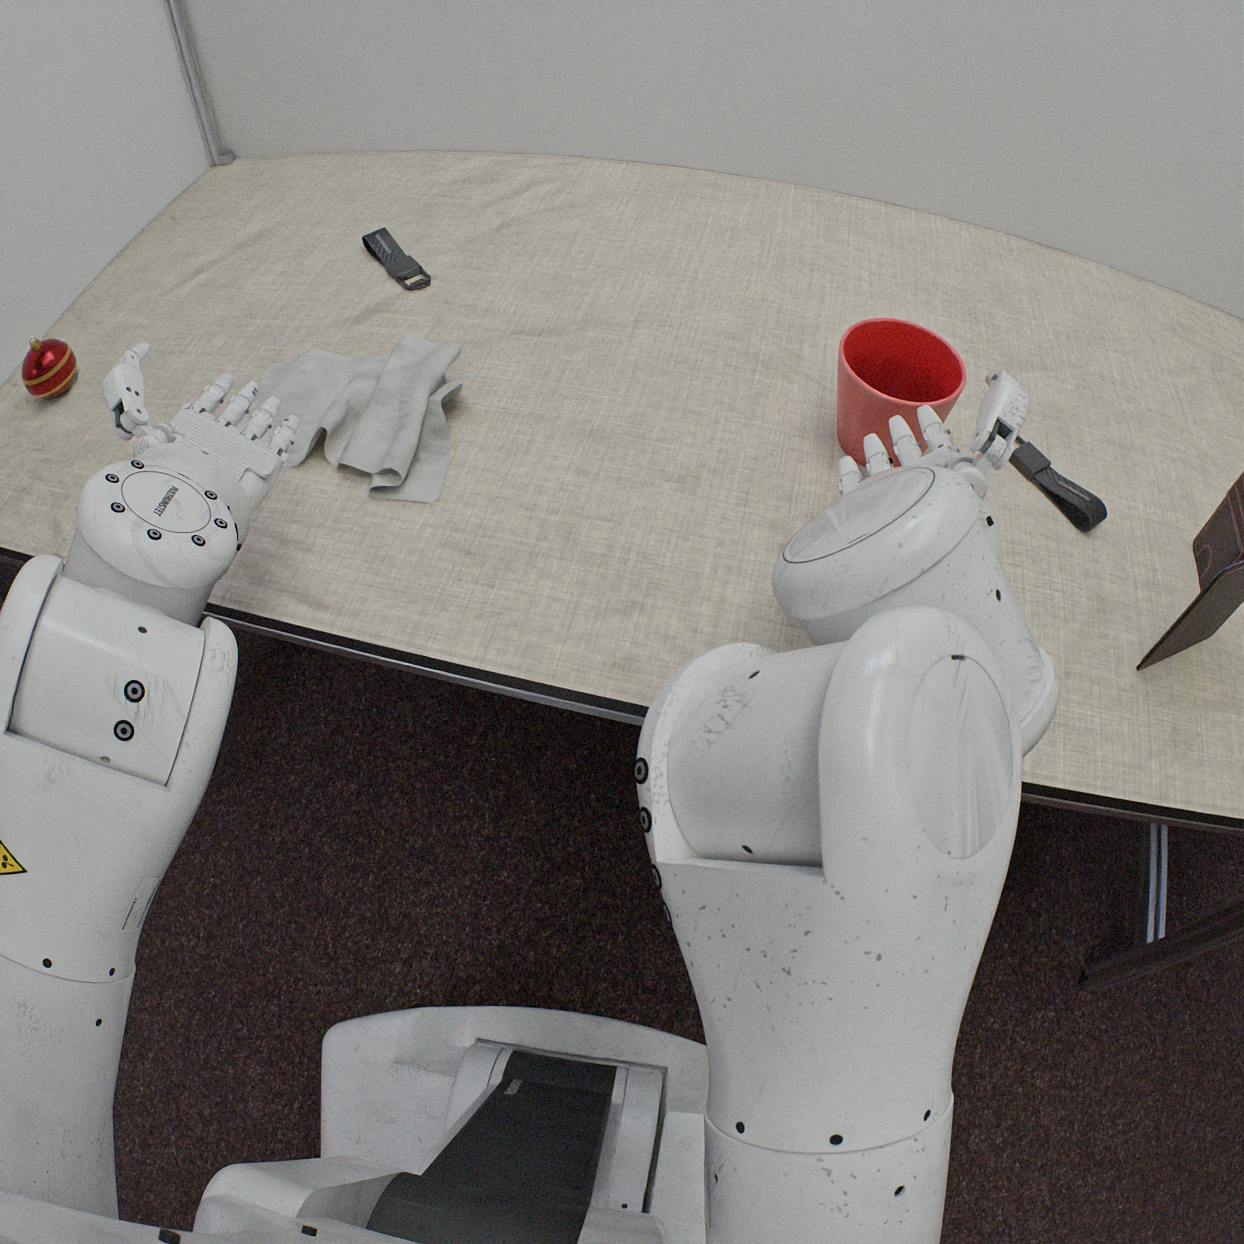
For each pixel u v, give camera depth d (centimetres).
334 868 128.6
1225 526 56.2
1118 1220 88.1
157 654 27.5
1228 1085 97.3
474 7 80.3
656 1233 31.9
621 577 61.6
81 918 24.6
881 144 84.5
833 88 80.0
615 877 127.6
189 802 27.5
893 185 88.8
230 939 121.5
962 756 20.2
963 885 19.7
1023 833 127.7
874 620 20.9
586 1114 62.8
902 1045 19.0
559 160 97.0
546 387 72.7
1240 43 52.7
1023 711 25.2
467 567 62.5
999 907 121.2
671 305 78.9
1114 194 77.7
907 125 81.1
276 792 135.7
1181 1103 97.6
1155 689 55.1
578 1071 74.1
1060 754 52.9
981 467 35.1
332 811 133.9
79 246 85.3
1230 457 68.6
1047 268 85.0
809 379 72.8
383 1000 117.0
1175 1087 99.5
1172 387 74.1
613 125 92.1
